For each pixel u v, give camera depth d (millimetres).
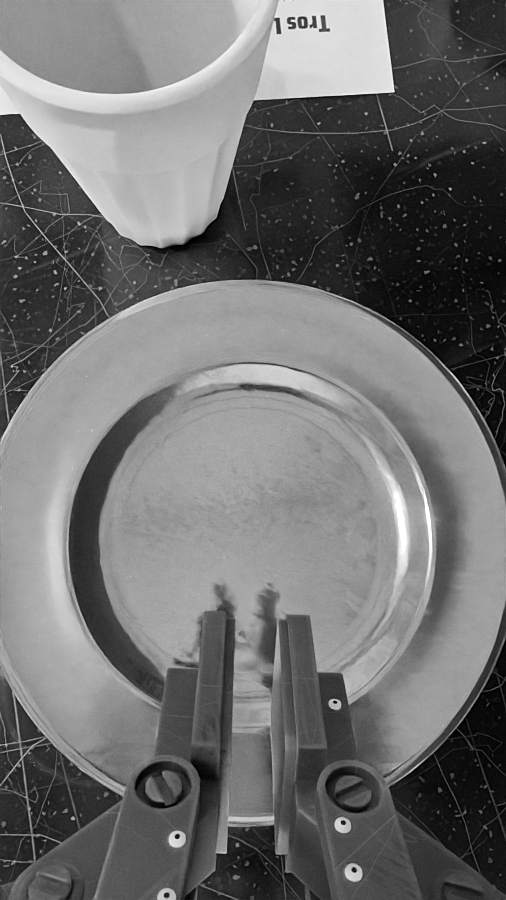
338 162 244
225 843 132
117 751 201
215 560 216
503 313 238
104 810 211
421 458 217
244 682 211
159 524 217
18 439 211
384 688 207
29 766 212
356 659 211
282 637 150
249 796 200
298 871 124
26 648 204
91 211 238
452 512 215
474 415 218
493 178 245
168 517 217
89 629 207
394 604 214
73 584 208
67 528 210
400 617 212
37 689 202
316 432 223
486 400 234
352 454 222
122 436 217
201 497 218
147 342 219
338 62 249
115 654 207
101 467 215
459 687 206
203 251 237
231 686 136
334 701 142
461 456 217
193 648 212
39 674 203
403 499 219
